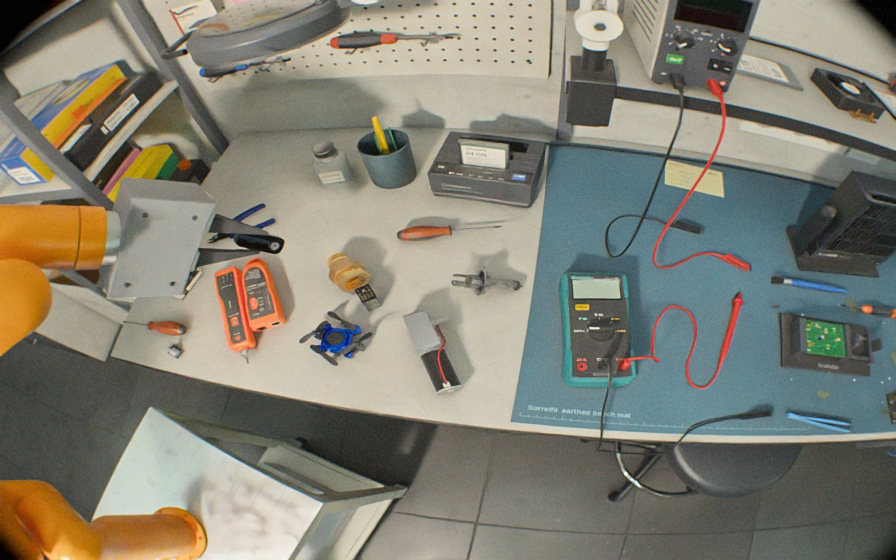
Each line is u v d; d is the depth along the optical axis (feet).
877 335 1.789
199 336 2.115
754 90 1.271
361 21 1.853
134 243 1.244
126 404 4.977
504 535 4.017
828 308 1.901
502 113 2.518
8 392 5.153
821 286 1.928
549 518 4.070
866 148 1.176
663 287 2.044
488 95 2.385
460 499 4.250
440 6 1.724
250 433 3.488
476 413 1.842
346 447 4.603
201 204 1.330
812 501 3.703
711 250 2.122
